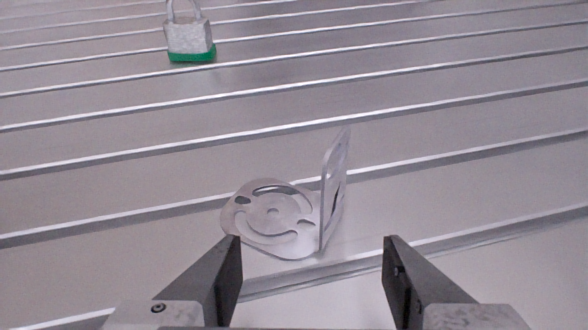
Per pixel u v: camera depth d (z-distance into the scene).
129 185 0.214
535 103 0.269
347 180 0.221
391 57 0.336
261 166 0.224
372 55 0.340
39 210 0.200
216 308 0.109
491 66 0.317
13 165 0.231
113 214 0.197
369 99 0.280
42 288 0.163
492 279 0.160
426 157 0.226
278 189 0.212
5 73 0.336
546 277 0.160
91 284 0.164
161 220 0.193
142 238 0.184
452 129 0.247
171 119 0.267
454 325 0.081
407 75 0.308
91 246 0.181
